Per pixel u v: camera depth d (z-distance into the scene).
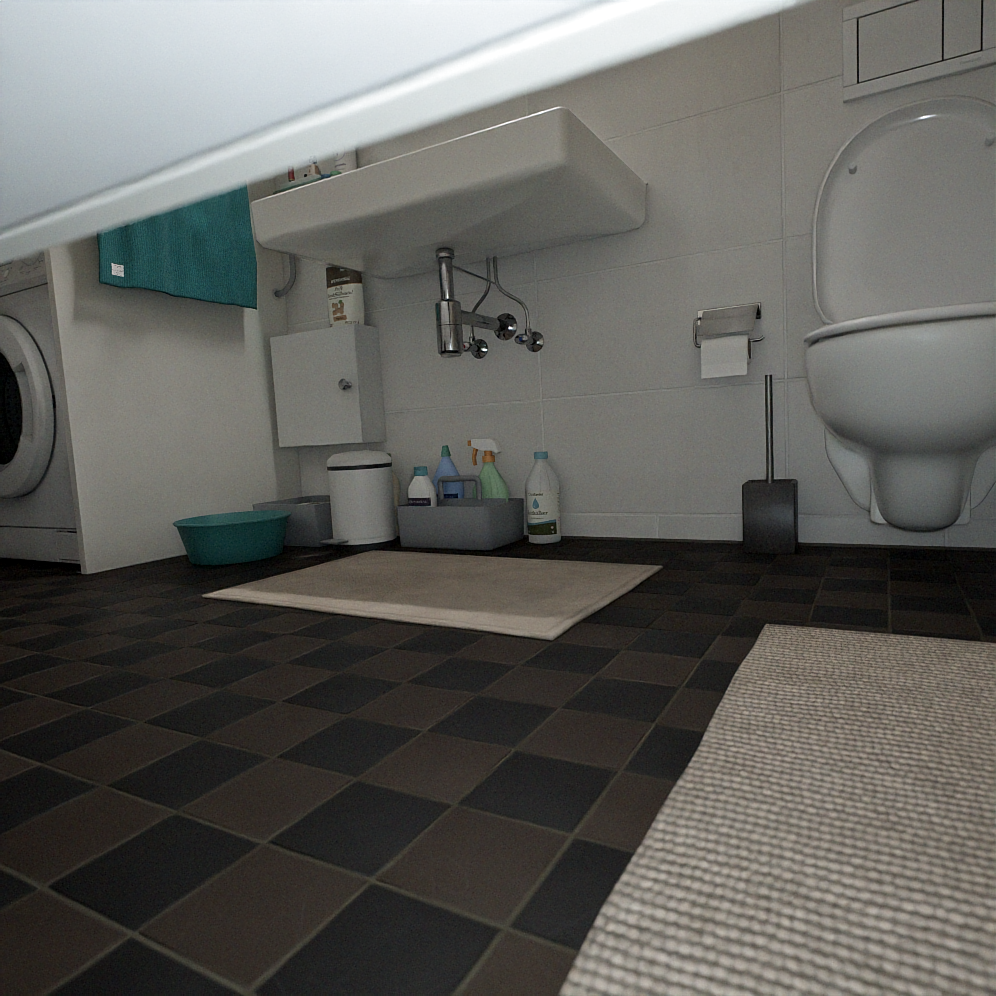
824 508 1.496
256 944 0.393
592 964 0.359
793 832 0.464
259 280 2.108
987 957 0.349
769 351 1.515
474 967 0.369
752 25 1.459
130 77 0.135
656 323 1.630
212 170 0.188
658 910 0.396
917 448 1.047
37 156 0.168
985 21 1.257
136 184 0.197
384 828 0.504
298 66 0.135
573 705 0.709
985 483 1.320
